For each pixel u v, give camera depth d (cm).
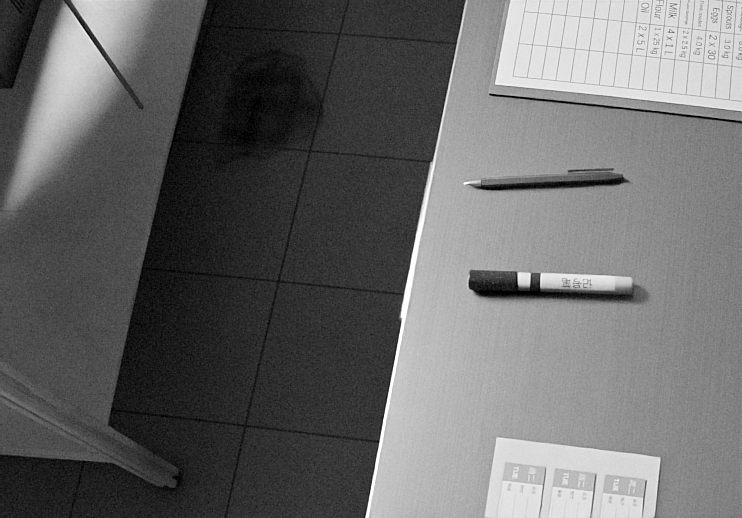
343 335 162.4
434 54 177.1
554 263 72.1
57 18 153.7
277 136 172.8
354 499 155.0
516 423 68.8
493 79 76.1
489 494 67.4
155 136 147.0
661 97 75.4
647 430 68.6
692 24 77.2
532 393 69.4
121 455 134.0
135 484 156.2
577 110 75.6
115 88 149.6
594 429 68.7
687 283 71.5
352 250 166.6
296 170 171.0
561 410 69.0
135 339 162.9
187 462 157.0
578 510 66.9
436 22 179.1
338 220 168.2
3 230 143.2
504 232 72.8
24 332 138.6
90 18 153.5
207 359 161.7
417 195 169.2
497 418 69.0
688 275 71.7
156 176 145.1
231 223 168.4
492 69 76.7
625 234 72.6
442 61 176.7
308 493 155.4
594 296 71.3
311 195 169.6
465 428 68.8
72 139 147.2
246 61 177.3
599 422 68.8
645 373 69.7
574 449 68.2
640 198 73.4
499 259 72.2
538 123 75.3
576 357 70.1
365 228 167.7
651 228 72.7
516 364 70.0
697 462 67.9
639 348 70.2
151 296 164.9
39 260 141.7
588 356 70.1
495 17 78.1
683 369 69.7
